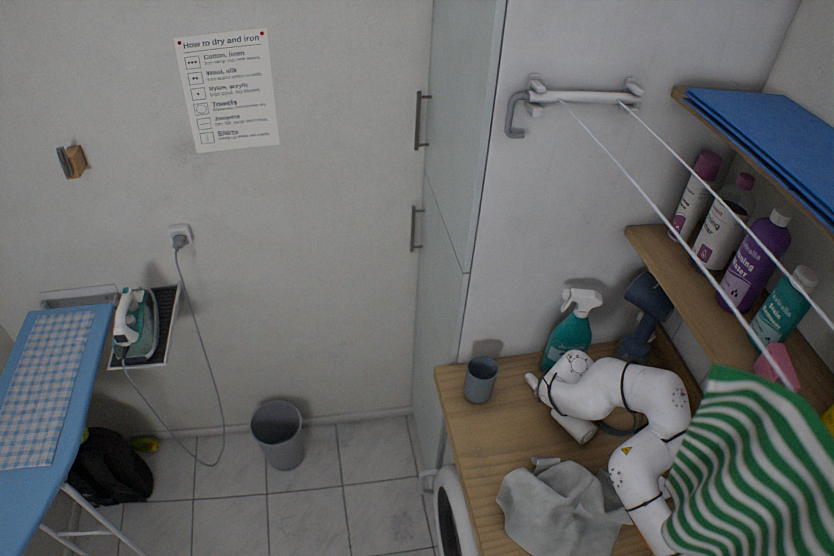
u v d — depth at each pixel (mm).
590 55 769
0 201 1154
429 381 1605
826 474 339
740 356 796
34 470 980
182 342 1654
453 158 1038
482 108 818
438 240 1264
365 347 1839
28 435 1037
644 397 779
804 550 347
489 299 1132
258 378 1856
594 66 784
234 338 1686
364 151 1299
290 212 1385
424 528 1823
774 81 831
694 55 791
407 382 2036
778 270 890
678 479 560
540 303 1175
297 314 1661
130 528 1723
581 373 952
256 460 1990
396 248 1545
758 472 402
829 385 750
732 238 869
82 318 1312
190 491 1864
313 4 1018
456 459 1102
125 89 1050
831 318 772
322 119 1215
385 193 1401
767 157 618
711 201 1047
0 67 939
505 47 740
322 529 1800
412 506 1886
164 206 1288
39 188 1160
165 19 967
